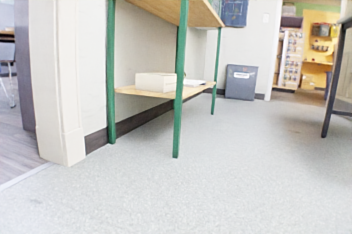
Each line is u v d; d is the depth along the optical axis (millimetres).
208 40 3252
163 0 1112
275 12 2849
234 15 2964
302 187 855
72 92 877
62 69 798
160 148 1182
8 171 800
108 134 1197
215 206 721
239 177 924
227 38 3155
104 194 739
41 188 725
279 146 1321
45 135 898
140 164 985
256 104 2771
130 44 1283
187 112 2063
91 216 623
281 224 637
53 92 820
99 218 619
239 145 1301
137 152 1110
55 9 732
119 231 577
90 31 940
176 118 1015
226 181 886
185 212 682
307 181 905
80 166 916
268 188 844
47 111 858
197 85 1474
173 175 910
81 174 853
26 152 988
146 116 1637
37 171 828
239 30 3071
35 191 702
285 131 1652
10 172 795
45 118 872
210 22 1658
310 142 1426
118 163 976
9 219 551
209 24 1749
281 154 1196
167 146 1217
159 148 1181
